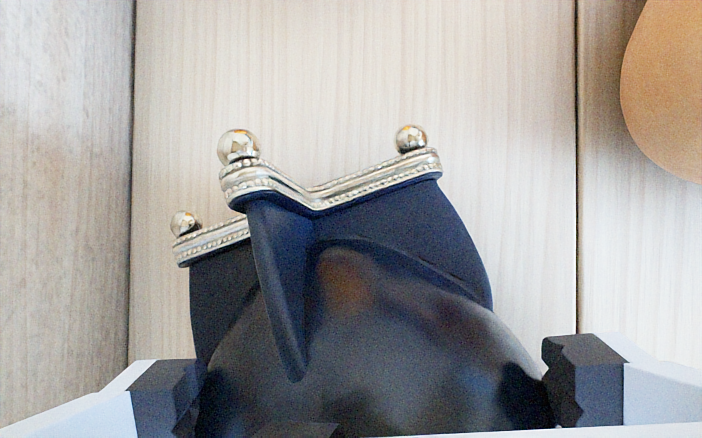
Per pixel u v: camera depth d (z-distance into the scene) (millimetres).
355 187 121
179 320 179
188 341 178
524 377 95
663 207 149
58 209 151
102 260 172
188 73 181
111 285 177
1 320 132
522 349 105
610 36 153
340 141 169
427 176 118
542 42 157
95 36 167
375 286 100
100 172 171
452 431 80
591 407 84
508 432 52
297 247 107
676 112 108
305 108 172
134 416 90
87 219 164
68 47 155
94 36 167
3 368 132
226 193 93
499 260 158
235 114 177
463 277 116
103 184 172
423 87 164
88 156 164
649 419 79
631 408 81
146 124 183
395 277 103
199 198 179
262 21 175
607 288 151
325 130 170
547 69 156
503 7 159
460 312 99
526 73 157
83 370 163
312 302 98
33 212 142
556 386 95
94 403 84
